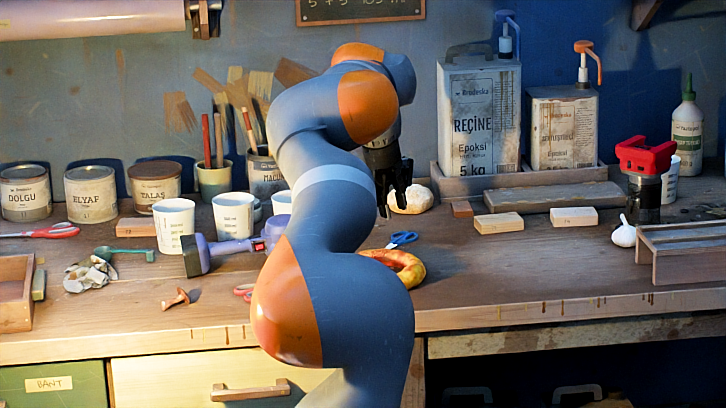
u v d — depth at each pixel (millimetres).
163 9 3098
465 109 3163
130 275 2873
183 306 2713
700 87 3439
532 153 3235
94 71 3273
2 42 3230
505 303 2667
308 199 2221
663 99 3439
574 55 3380
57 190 3354
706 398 3714
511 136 3195
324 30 3298
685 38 3395
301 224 2181
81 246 3040
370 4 3283
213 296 2753
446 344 2710
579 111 3198
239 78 3311
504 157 3209
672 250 2697
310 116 2366
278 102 2416
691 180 3297
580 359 3639
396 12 3295
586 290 2711
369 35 3313
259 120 3348
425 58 3345
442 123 3202
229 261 2925
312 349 2078
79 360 2627
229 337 2628
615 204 3130
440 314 2657
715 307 2712
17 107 3281
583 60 3208
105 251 2967
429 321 2660
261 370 2671
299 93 2394
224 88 3315
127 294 2779
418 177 3437
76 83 3278
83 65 3266
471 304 2669
